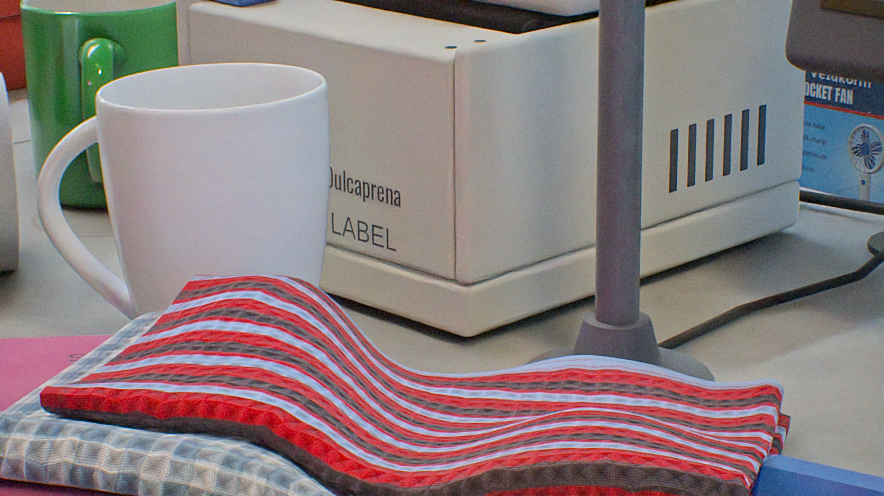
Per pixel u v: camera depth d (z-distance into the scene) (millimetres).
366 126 852
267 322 701
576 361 763
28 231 998
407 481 619
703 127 915
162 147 772
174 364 667
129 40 1004
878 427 760
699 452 635
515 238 845
